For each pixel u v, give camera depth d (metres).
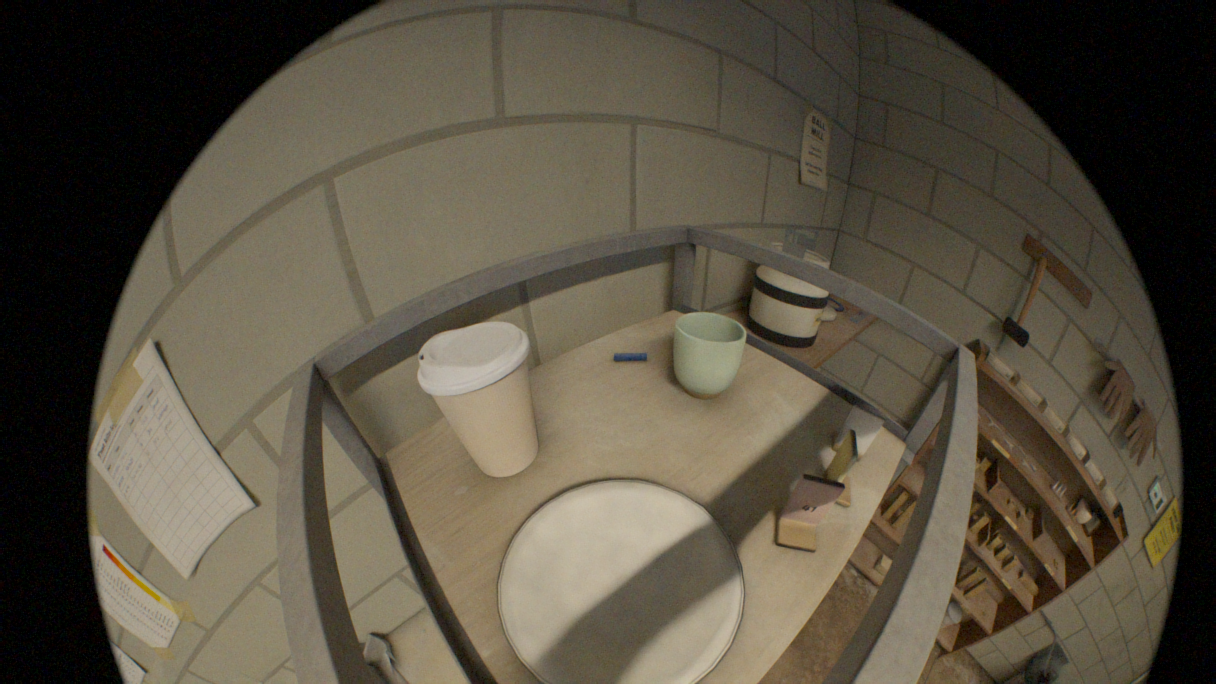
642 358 0.419
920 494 0.142
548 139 0.255
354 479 0.370
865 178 0.629
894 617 0.086
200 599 0.179
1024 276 0.379
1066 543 0.527
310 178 0.112
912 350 0.908
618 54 0.178
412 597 0.584
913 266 0.720
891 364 1.012
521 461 0.302
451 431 0.351
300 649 0.073
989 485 0.756
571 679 0.186
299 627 0.079
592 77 0.201
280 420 0.243
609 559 0.251
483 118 0.189
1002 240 0.377
